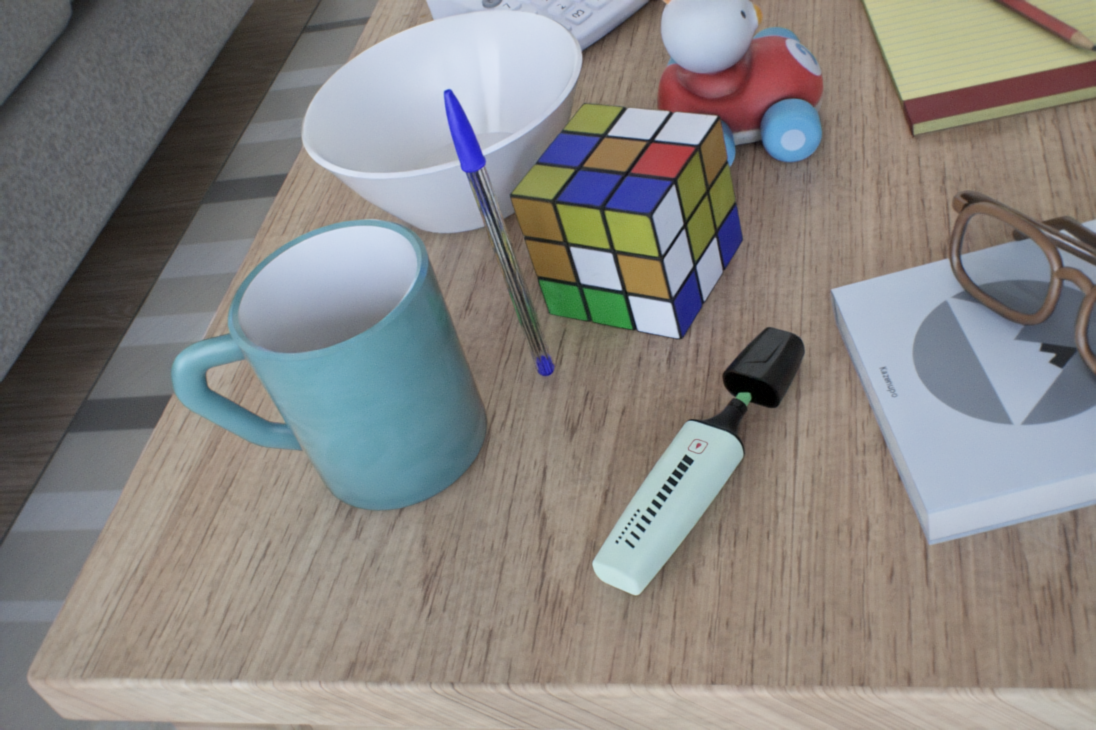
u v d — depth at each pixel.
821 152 0.631
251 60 1.845
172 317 1.406
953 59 0.648
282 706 0.482
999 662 0.408
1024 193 0.571
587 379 0.552
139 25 1.399
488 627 0.467
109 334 1.422
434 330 0.483
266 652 0.484
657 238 0.516
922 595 0.433
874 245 0.570
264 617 0.497
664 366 0.546
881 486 0.471
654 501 0.470
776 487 0.483
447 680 0.455
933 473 0.445
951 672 0.410
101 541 0.551
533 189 0.540
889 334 0.499
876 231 0.577
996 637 0.415
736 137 0.639
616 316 0.565
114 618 0.516
